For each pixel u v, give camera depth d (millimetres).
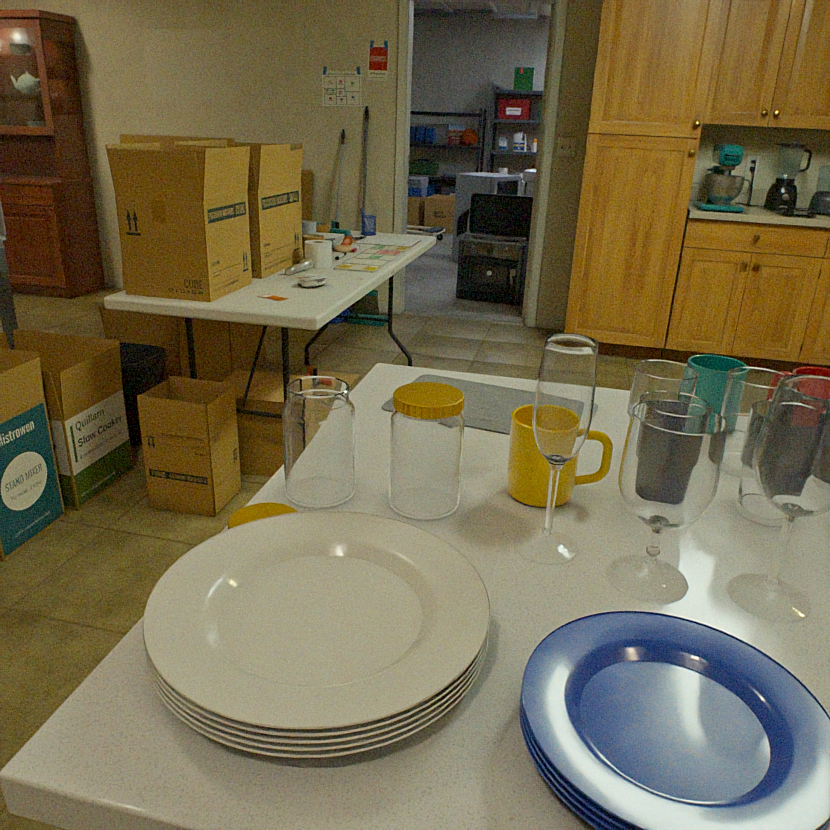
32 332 2698
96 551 2283
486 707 527
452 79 10343
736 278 4044
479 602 570
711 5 3587
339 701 470
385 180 4885
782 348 4134
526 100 9850
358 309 5148
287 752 457
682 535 762
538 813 446
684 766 454
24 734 1601
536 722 468
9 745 1571
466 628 542
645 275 4154
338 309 2392
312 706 464
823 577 697
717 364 1050
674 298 4166
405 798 453
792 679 512
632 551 729
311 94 4784
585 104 4427
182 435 2406
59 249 5125
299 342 4477
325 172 4959
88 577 2155
